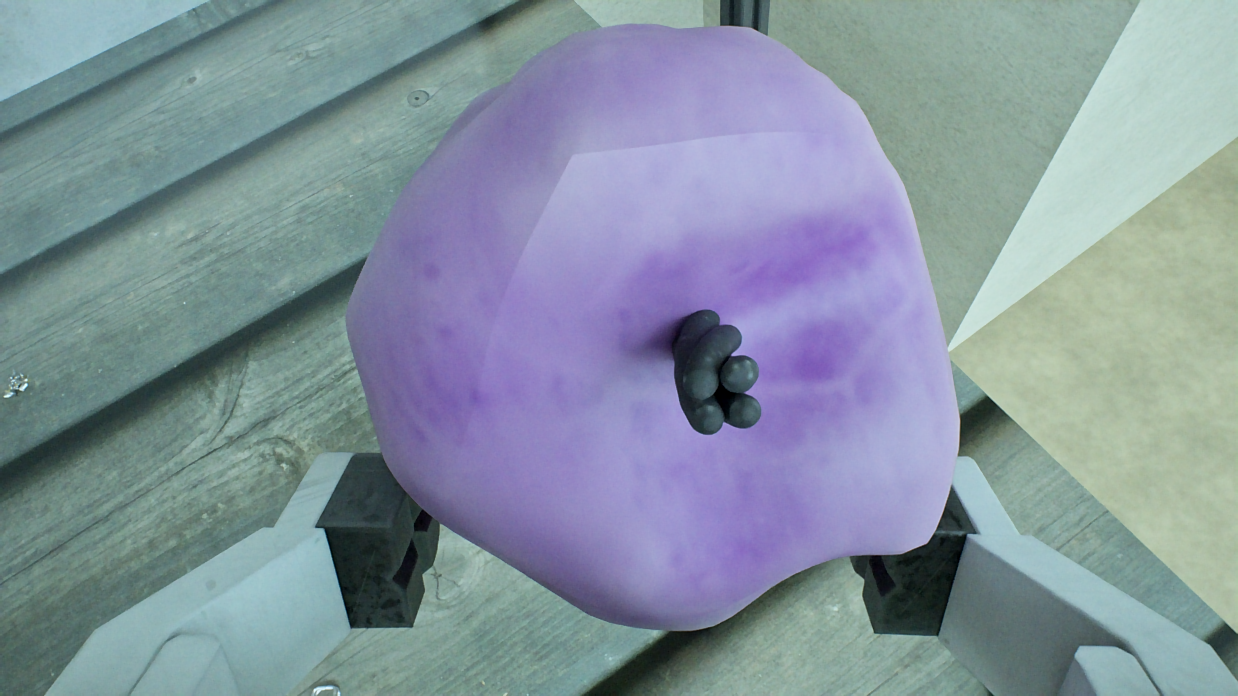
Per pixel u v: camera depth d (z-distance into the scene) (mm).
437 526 114
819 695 426
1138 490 1151
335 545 95
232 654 86
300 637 94
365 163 651
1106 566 441
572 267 66
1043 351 1271
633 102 63
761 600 452
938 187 1057
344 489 99
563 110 65
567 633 455
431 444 78
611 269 67
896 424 76
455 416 76
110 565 505
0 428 564
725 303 76
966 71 901
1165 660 74
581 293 68
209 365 571
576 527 75
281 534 92
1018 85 850
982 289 1112
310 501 97
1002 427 486
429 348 74
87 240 642
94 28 740
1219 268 1308
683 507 76
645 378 76
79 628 487
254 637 88
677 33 70
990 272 1069
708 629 448
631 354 74
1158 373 1233
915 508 77
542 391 74
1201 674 73
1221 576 1084
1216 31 887
